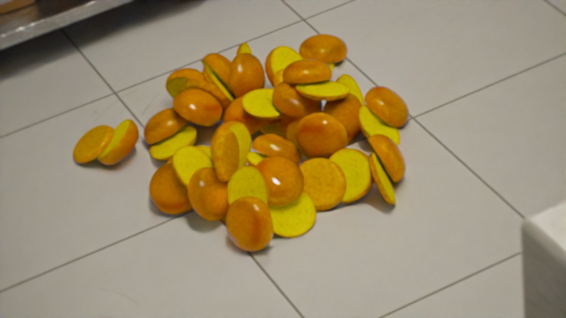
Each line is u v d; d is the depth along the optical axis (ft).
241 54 10.166
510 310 8.511
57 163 10.064
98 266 9.206
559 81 10.138
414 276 8.818
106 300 8.959
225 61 10.259
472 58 10.460
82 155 9.937
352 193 9.327
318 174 9.358
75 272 9.187
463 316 8.516
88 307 8.929
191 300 8.875
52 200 9.761
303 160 9.788
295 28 11.008
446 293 8.677
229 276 9.000
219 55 10.286
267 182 9.147
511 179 9.401
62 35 11.294
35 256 9.346
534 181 9.361
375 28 10.888
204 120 9.841
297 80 9.738
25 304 9.013
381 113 9.758
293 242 9.173
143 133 10.019
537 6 10.871
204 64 10.408
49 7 10.791
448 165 9.579
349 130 9.754
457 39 10.661
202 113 9.826
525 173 9.431
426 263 8.893
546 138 9.679
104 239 9.398
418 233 9.107
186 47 10.976
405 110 9.842
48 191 9.840
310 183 9.360
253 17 11.187
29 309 8.975
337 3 11.205
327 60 10.475
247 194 9.172
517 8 10.881
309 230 9.243
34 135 10.342
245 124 9.923
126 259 9.227
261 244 9.033
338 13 11.098
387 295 8.719
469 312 8.536
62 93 10.698
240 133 9.465
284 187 9.142
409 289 8.737
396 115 9.772
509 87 10.150
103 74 10.826
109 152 9.817
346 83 9.983
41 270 9.237
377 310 8.633
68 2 10.815
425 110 10.057
